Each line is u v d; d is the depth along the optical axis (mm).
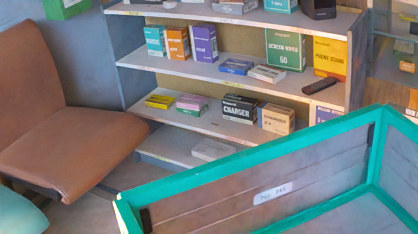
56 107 1988
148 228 590
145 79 2193
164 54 1932
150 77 2218
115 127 1718
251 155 566
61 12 1927
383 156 627
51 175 1557
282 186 619
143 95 2218
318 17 1299
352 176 657
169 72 1810
